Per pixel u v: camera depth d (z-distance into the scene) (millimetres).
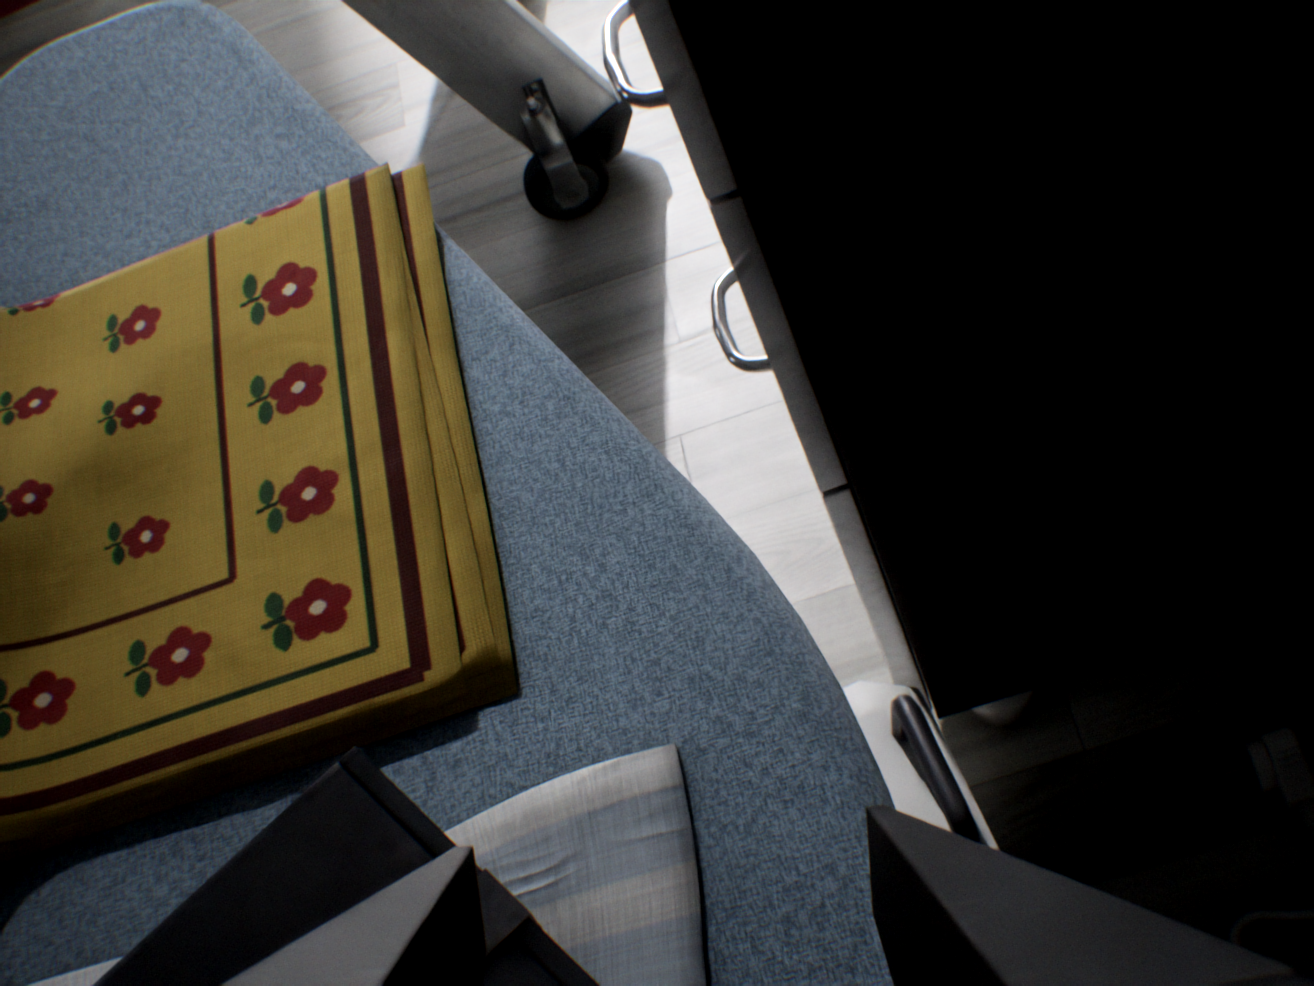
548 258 1899
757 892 484
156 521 601
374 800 363
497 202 1961
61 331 661
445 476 579
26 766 561
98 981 355
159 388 629
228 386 623
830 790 493
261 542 584
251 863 361
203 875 531
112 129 719
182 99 717
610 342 1818
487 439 588
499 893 345
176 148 703
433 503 574
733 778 503
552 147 1848
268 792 540
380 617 556
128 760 554
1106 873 1412
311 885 356
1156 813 1426
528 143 1894
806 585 1615
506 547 563
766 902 482
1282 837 1390
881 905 180
